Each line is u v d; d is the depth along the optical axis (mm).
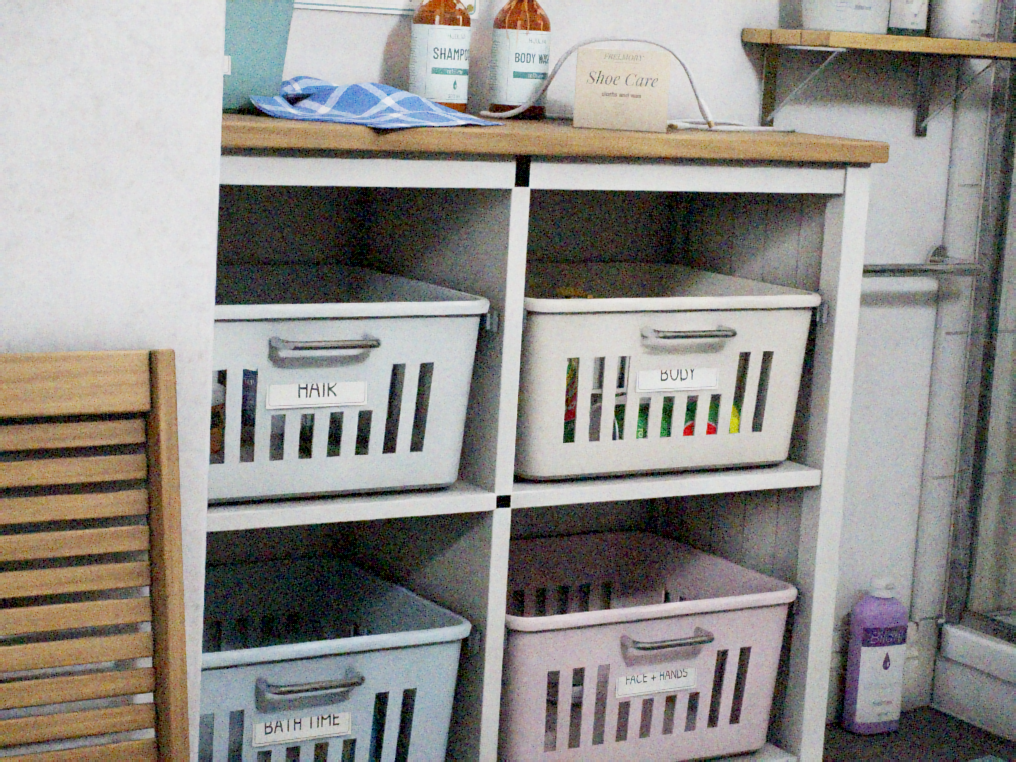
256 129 2033
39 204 1493
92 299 1524
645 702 2686
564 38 2639
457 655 2281
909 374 3023
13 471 1487
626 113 2338
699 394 2394
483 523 2284
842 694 3031
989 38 2989
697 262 2699
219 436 2332
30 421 1514
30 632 1492
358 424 2385
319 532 2531
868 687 2967
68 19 1483
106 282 1527
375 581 2452
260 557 2496
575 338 2290
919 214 2985
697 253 2699
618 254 2690
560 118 2536
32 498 1494
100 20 1495
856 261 2465
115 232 1525
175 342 1562
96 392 1508
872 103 2910
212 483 2104
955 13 2851
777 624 2501
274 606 2503
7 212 1482
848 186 2442
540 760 2364
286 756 2413
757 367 2429
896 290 2985
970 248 3034
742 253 2623
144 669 1535
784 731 2566
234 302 2415
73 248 1511
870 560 3040
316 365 2135
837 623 3026
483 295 2269
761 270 2593
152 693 1597
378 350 2168
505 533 2278
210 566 2457
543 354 2277
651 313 2335
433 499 2225
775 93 2815
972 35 2859
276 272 2439
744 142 2335
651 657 2414
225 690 2139
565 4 2632
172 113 1533
